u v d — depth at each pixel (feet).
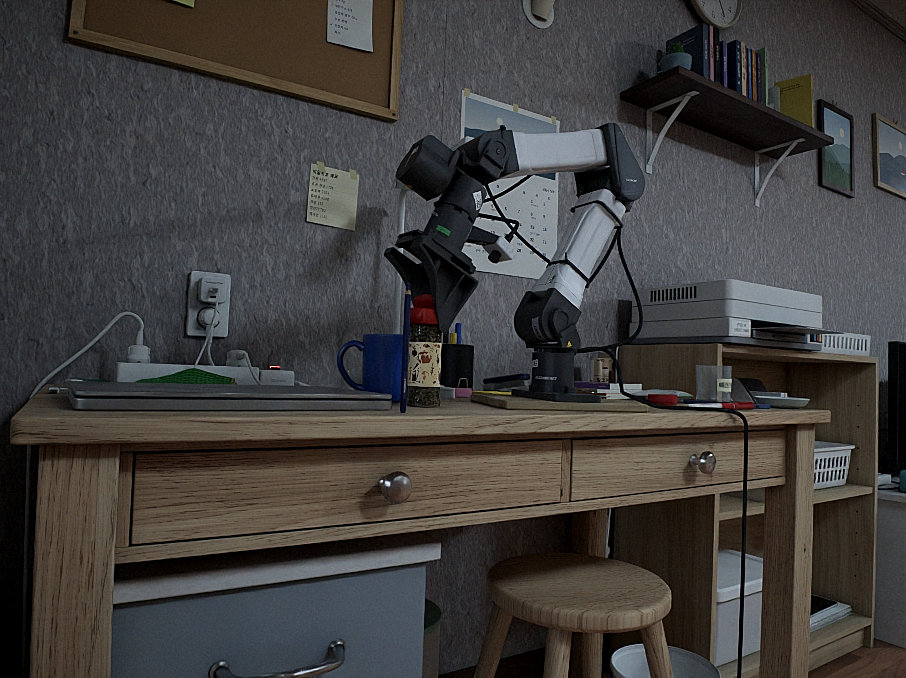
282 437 1.868
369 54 4.272
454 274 2.633
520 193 4.968
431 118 4.556
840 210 7.704
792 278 7.045
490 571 3.323
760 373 6.433
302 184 4.025
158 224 3.560
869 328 8.015
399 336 2.855
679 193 6.018
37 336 3.226
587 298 5.322
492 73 4.864
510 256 2.861
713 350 4.601
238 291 3.791
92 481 1.654
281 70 3.940
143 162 3.526
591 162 3.095
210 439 1.759
